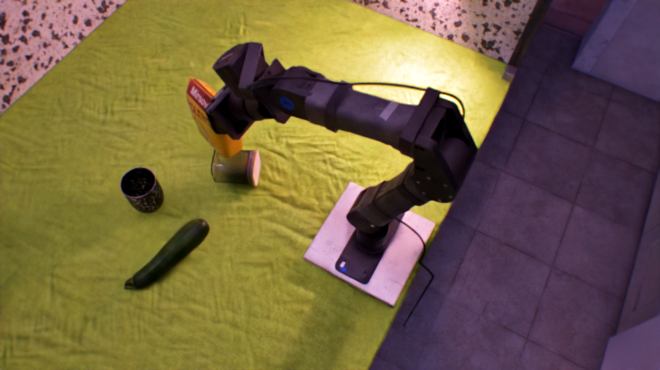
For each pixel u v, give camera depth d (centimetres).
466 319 175.7
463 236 191.2
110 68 129.7
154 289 101.1
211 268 103.4
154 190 101.9
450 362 168.6
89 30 135.2
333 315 98.9
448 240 190.4
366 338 96.8
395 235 105.7
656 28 199.8
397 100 125.3
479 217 195.2
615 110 221.6
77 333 96.7
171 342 96.0
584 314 176.9
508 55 129.6
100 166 115.1
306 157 116.8
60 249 105.1
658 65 211.3
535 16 114.6
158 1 142.1
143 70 129.4
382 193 84.6
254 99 78.8
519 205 198.0
